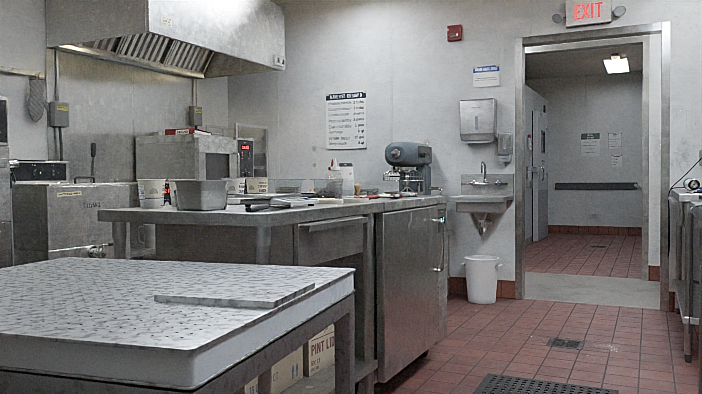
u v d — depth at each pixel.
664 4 4.496
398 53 5.445
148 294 1.206
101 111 4.841
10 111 4.164
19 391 0.912
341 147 5.715
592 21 4.673
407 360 2.833
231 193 2.448
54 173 4.196
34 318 1.005
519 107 4.984
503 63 5.033
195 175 4.857
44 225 3.527
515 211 5.022
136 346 0.838
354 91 5.650
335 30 5.721
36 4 4.336
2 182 3.244
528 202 9.070
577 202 10.589
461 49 5.187
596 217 10.459
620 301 4.904
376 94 5.552
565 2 4.803
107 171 4.897
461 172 5.218
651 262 5.839
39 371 0.892
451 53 5.227
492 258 5.013
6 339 0.915
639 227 10.157
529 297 5.096
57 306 1.099
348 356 1.492
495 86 5.068
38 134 4.356
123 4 4.040
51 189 3.533
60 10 4.312
